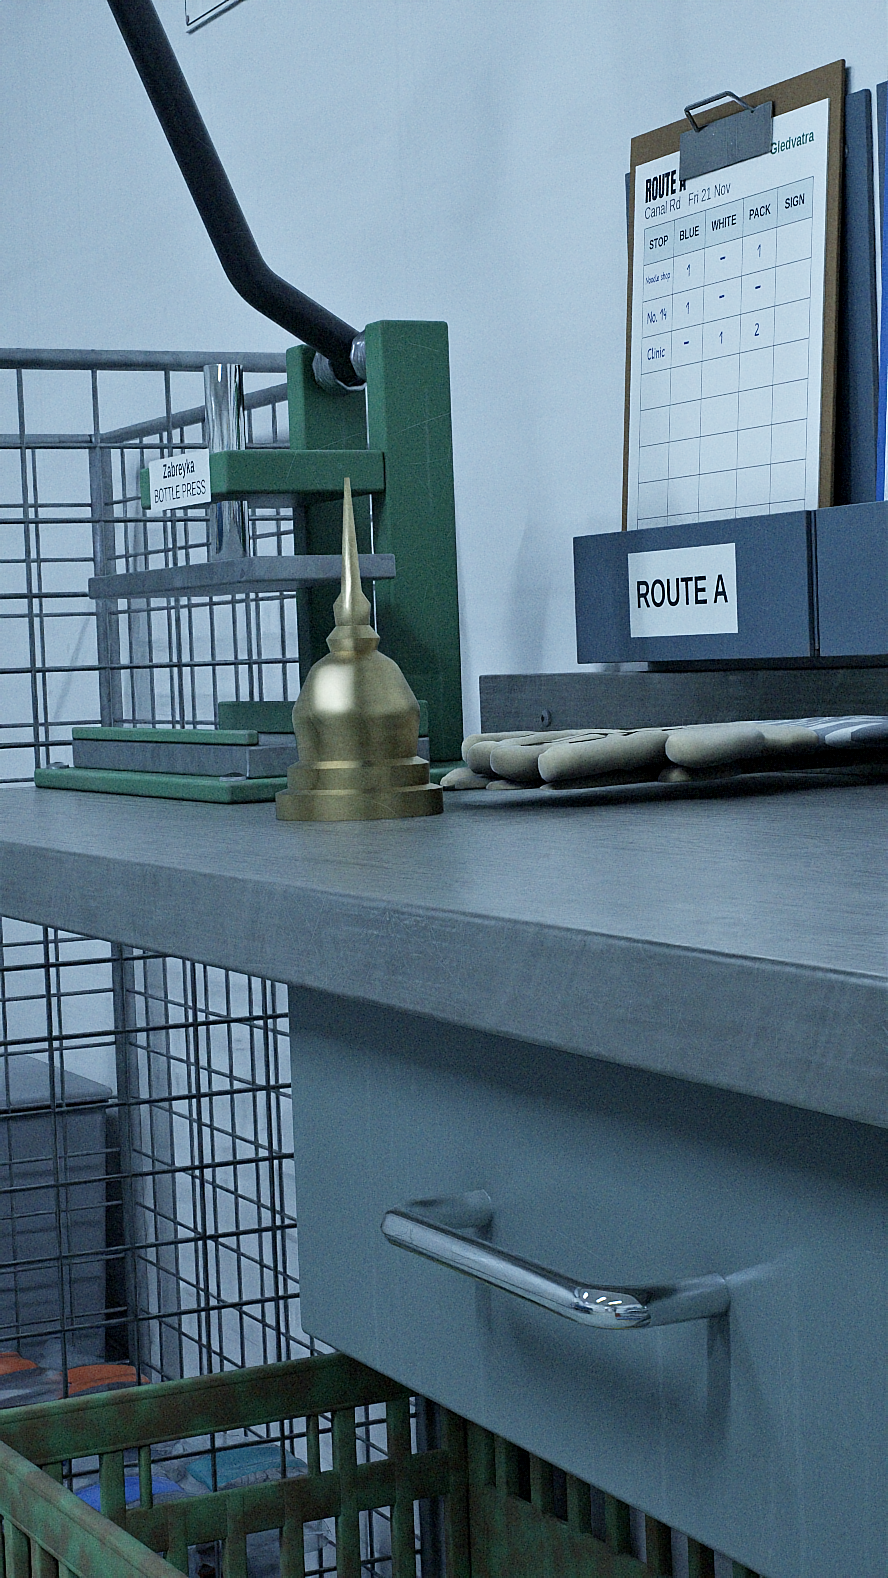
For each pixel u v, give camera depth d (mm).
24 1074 2699
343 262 2104
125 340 2558
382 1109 927
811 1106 634
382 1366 939
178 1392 1712
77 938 2522
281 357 1902
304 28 2144
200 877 987
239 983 2390
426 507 1593
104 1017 2729
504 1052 841
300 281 2181
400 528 1586
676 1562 1755
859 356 1487
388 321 1579
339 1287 969
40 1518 1514
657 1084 757
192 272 2393
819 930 705
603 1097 786
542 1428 833
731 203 1581
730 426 1580
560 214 1790
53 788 1715
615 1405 790
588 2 1741
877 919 727
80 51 2624
